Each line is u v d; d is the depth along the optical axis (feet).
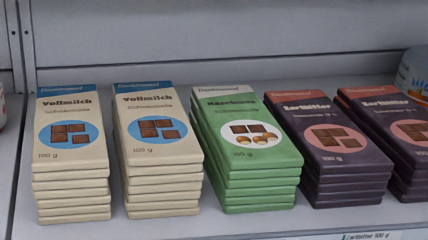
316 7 2.211
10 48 2.208
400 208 1.558
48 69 2.293
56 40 2.212
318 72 2.388
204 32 2.239
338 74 2.401
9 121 2.101
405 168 1.544
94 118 1.623
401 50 2.375
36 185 1.446
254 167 1.458
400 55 2.368
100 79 2.330
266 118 1.661
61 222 1.527
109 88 2.349
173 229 1.503
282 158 1.458
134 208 1.518
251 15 2.211
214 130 1.608
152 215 1.535
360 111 1.773
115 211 1.581
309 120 1.709
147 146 1.469
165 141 1.491
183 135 1.517
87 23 2.180
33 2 2.114
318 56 2.345
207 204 1.599
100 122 1.601
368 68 2.394
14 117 2.130
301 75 2.390
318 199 1.536
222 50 2.292
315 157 1.520
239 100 1.777
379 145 1.669
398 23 2.279
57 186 1.452
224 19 2.212
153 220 1.540
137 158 1.421
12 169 1.796
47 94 1.783
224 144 1.530
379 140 1.667
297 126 1.677
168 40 2.248
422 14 2.263
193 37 2.248
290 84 2.334
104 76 2.323
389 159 1.499
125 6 2.150
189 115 1.934
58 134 1.542
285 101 1.833
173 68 2.325
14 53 2.218
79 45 2.232
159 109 1.664
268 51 2.311
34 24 2.166
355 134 1.624
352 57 2.357
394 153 1.595
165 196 1.498
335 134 1.627
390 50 2.379
